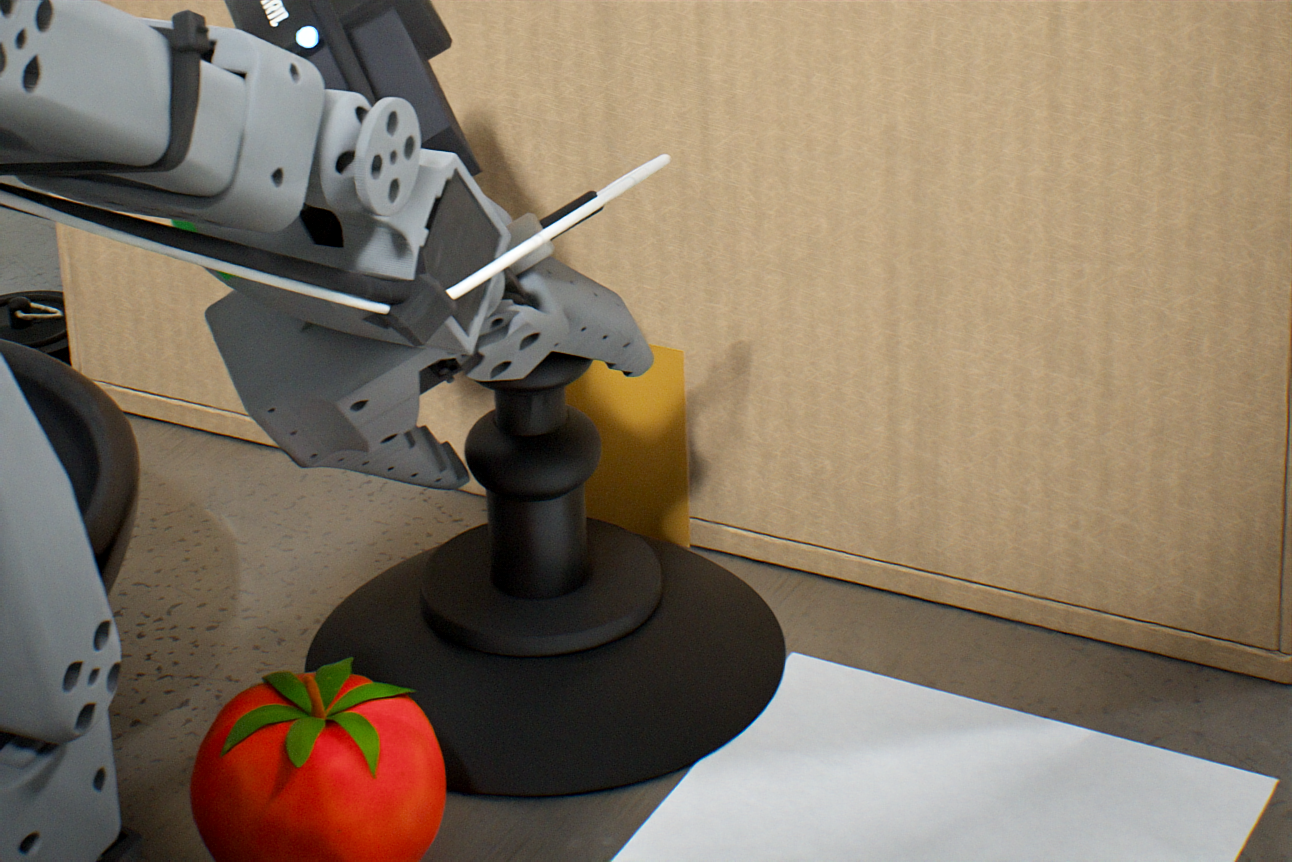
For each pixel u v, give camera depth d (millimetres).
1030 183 692
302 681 648
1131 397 697
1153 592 711
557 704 684
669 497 776
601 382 776
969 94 693
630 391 772
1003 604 734
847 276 726
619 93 744
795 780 673
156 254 844
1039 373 707
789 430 750
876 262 721
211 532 799
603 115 748
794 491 756
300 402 625
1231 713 691
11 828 484
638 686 690
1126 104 673
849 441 742
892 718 695
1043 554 723
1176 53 662
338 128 561
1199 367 685
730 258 742
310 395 622
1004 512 725
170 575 778
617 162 751
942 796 664
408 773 624
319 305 606
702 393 760
